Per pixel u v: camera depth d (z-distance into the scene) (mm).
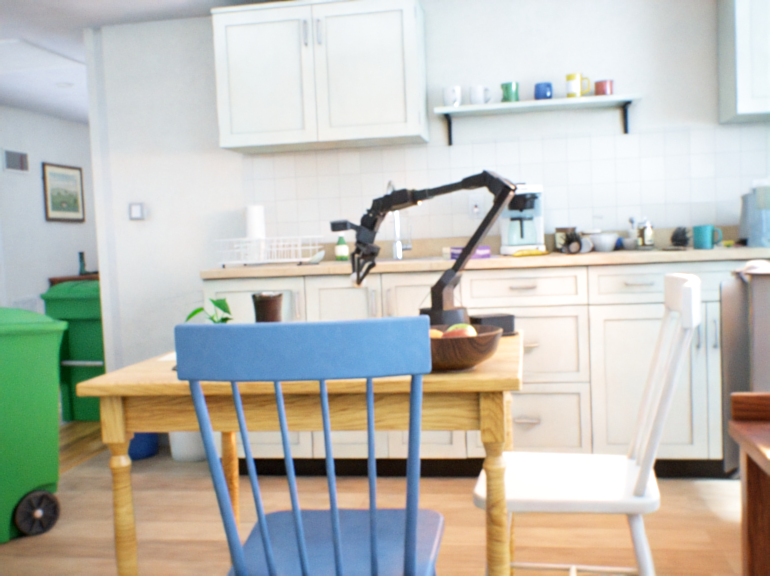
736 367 2556
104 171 4252
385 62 3643
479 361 1635
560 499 1779
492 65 3885
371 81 3660
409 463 1334
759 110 3392
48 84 5608
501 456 1618
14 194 6428
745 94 3397
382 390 1599
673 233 3637
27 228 6581
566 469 1992
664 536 2742
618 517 2940
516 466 2036
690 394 3258
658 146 3782
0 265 6211
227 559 2713
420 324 1268
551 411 3356
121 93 4206
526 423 3376
